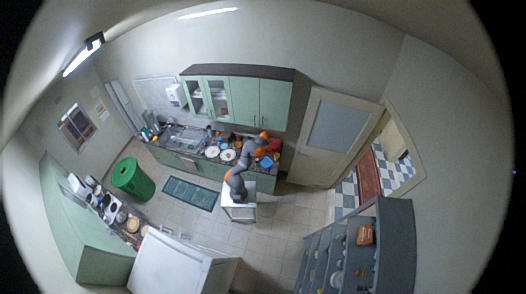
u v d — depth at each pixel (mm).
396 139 2891
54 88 1022
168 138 2823
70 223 410
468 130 250
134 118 3655
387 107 1219
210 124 2540
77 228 431
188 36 1408
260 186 2544
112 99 2749
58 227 340
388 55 979
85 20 137
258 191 2735
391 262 477
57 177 708
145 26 1294
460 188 279
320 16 980
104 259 481
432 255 315
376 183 2815
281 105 1541
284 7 1006
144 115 2166
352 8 716
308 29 1117
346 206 2564
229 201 1840
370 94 1388
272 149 2254
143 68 1880
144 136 2452
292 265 1969
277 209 2626
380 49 979
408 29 477
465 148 276
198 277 730
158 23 1269
